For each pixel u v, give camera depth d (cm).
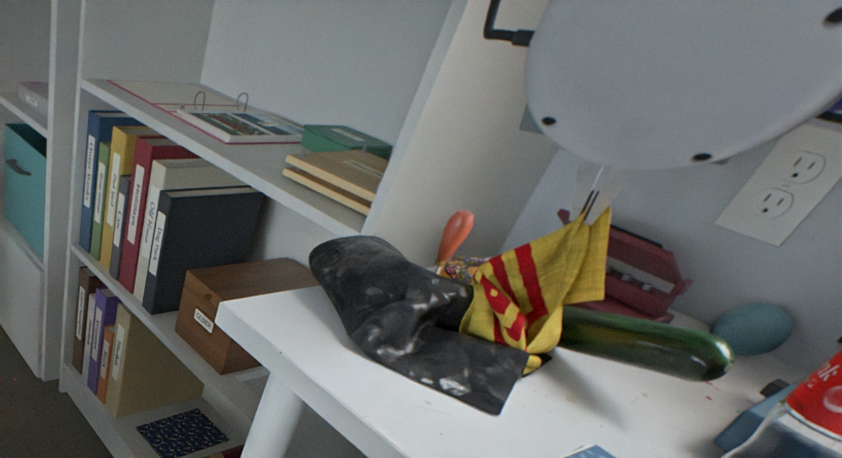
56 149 143.3
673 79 20.9
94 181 137.8
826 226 63.2
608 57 21.3
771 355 68.8
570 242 51.6
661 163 23.6
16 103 159.8
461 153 72.7
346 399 49.8
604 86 22.2
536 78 23.3
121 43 128.0
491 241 89.5
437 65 62.3
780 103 20.0
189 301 118.4
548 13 21.8
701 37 19.5
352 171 86.0
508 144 76.2
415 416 49.2
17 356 198.4
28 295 177.1
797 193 64.1
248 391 112.4
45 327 176.1
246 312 59.4
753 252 68.4
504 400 51.5
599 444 49.7
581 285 52.4
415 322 55.1
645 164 24.0
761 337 63.5
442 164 72.3
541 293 55.9
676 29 19.6
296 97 118.9
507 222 88.3
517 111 72.9
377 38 101.1
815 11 17.6
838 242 62.7
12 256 181.3
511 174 80.9
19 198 173.3
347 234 77.7
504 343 53.7
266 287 115.5
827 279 64.0
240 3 125.8
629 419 53.5
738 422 49.1
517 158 79.2
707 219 71.2
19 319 190.0
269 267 123.1
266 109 126.6
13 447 164.5
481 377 52.9
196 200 116.0
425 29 93.8
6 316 201.5
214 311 112.0
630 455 49.1
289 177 89.4
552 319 53.8
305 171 89.8
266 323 58.2
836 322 64.2
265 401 64.7
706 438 52.7
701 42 19.6
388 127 103.2
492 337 54.3
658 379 60.3
